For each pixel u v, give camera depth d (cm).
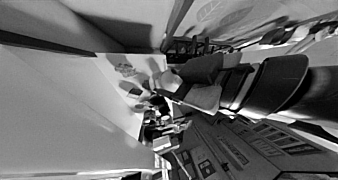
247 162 125.7
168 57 109.2
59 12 25.9
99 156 5.0
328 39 71.3
